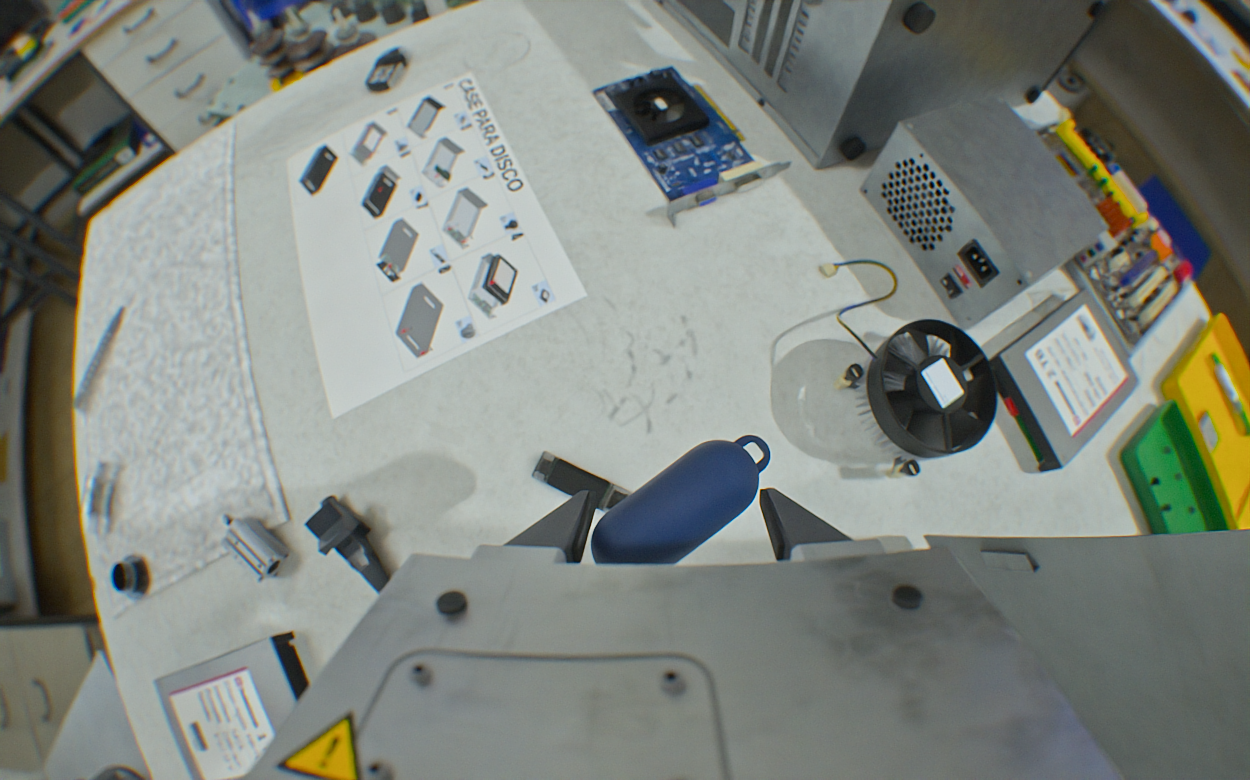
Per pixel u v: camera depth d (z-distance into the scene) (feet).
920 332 0.995
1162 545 0.364
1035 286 1.211
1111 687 0.478
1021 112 1.473
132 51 2.619
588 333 1.133
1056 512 1.000
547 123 1.348
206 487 0.969
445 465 1.028
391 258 1.193
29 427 3.460
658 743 0.182
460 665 0.226
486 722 0.191
